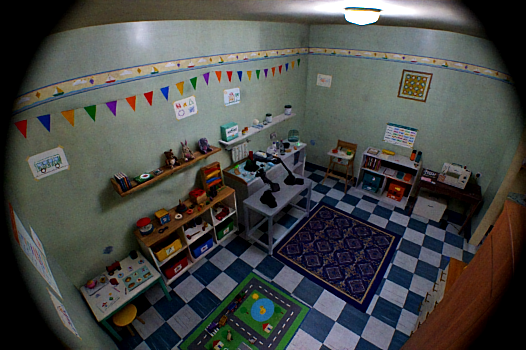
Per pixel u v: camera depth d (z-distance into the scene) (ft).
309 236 11.780
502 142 9.668
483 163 10.630
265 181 9.724
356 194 14.752
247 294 9.164
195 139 9.617
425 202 12.346
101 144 6.795
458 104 10.352
